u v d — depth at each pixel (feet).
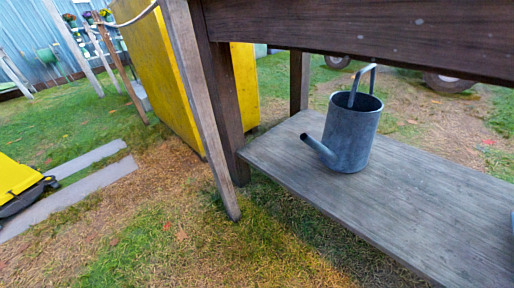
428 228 1.563
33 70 10.206
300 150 2.619
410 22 0.678
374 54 0.838
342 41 0.915
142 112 4.984
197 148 3.569
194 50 1.262
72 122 6.039
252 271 2.112
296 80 3.222
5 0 8.338
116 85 7.501
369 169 2.226
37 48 9.953
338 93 2.164
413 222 1.628
